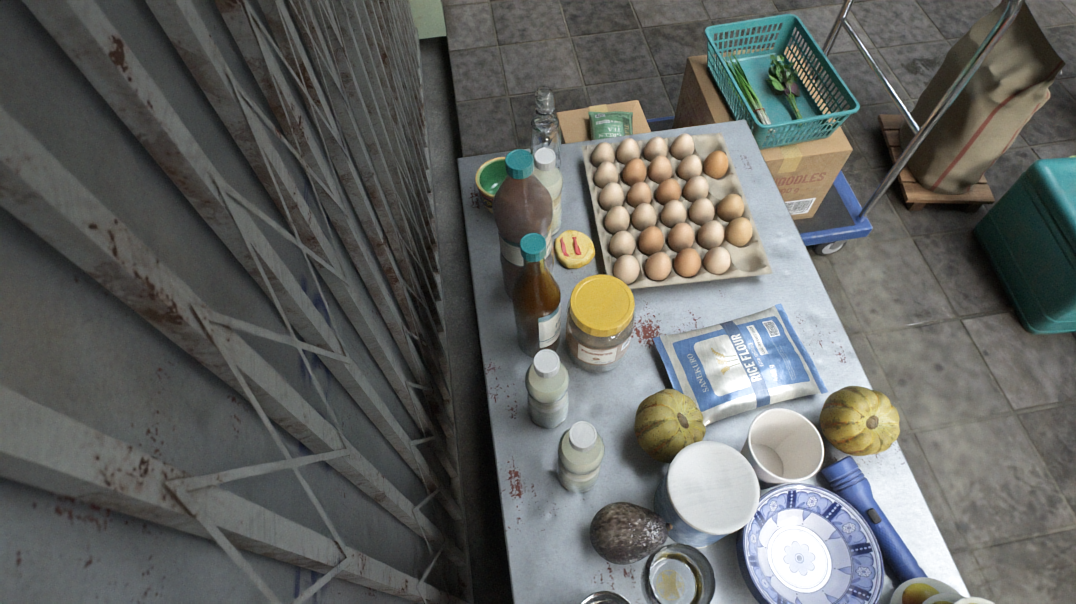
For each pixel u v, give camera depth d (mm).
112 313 320
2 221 257
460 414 1775
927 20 2487
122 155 351
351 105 995
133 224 351
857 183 2050
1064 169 1665
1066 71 2321
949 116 1800
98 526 286
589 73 2345
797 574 721
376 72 1207
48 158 257
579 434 663
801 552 733
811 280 964
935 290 1834
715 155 1024
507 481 809
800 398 864
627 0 2577
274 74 573
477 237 1014
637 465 818
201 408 394
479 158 1104
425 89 2482
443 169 2260
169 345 369
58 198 259
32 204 253
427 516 1142
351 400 748
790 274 970
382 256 1018
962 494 1529
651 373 886
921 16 2500
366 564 624
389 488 774
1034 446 1592
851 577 703
